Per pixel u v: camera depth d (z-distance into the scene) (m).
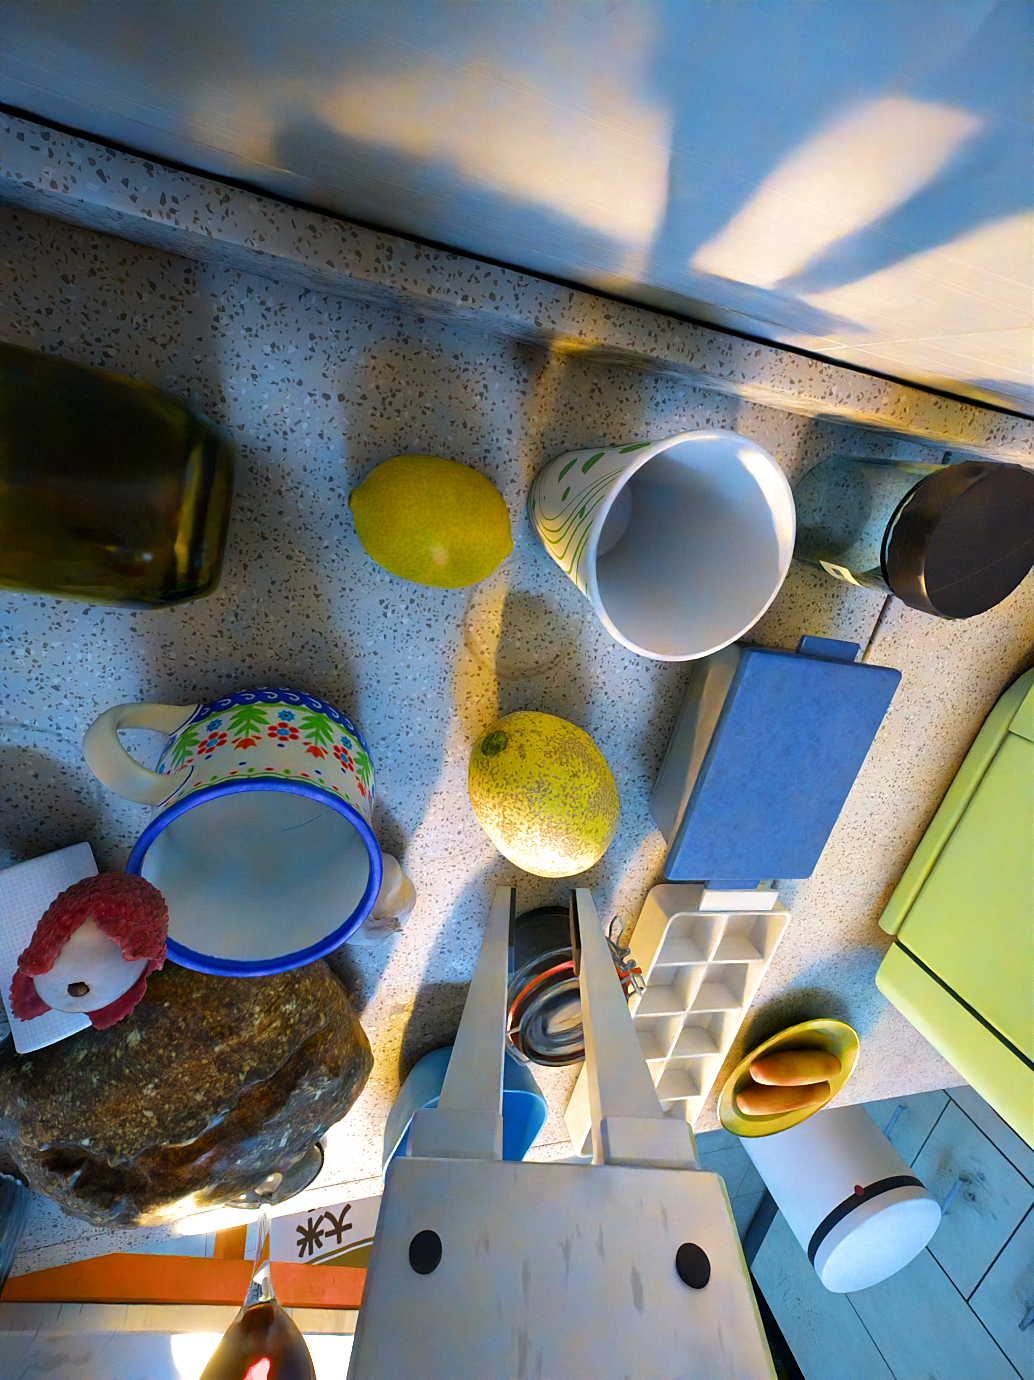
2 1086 0.299
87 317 0.235
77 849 0.288
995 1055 0.425
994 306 0.176
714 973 0.485
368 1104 0.441
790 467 0.340
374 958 0.392
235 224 0.197
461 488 0.250
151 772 0.216
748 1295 0.114
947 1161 1.750
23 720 0.283
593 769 0.304
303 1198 0.459
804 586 0.372
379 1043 0.421
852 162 0.117
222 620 0.290
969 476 0.259
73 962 0.181
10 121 0.176
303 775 0.232
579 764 0.299
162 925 0.205
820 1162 1.431
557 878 0.408
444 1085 0.164
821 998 0.546
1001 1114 0.425
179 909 0.248
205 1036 0.296
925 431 0.299
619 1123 0.151
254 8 0.108
